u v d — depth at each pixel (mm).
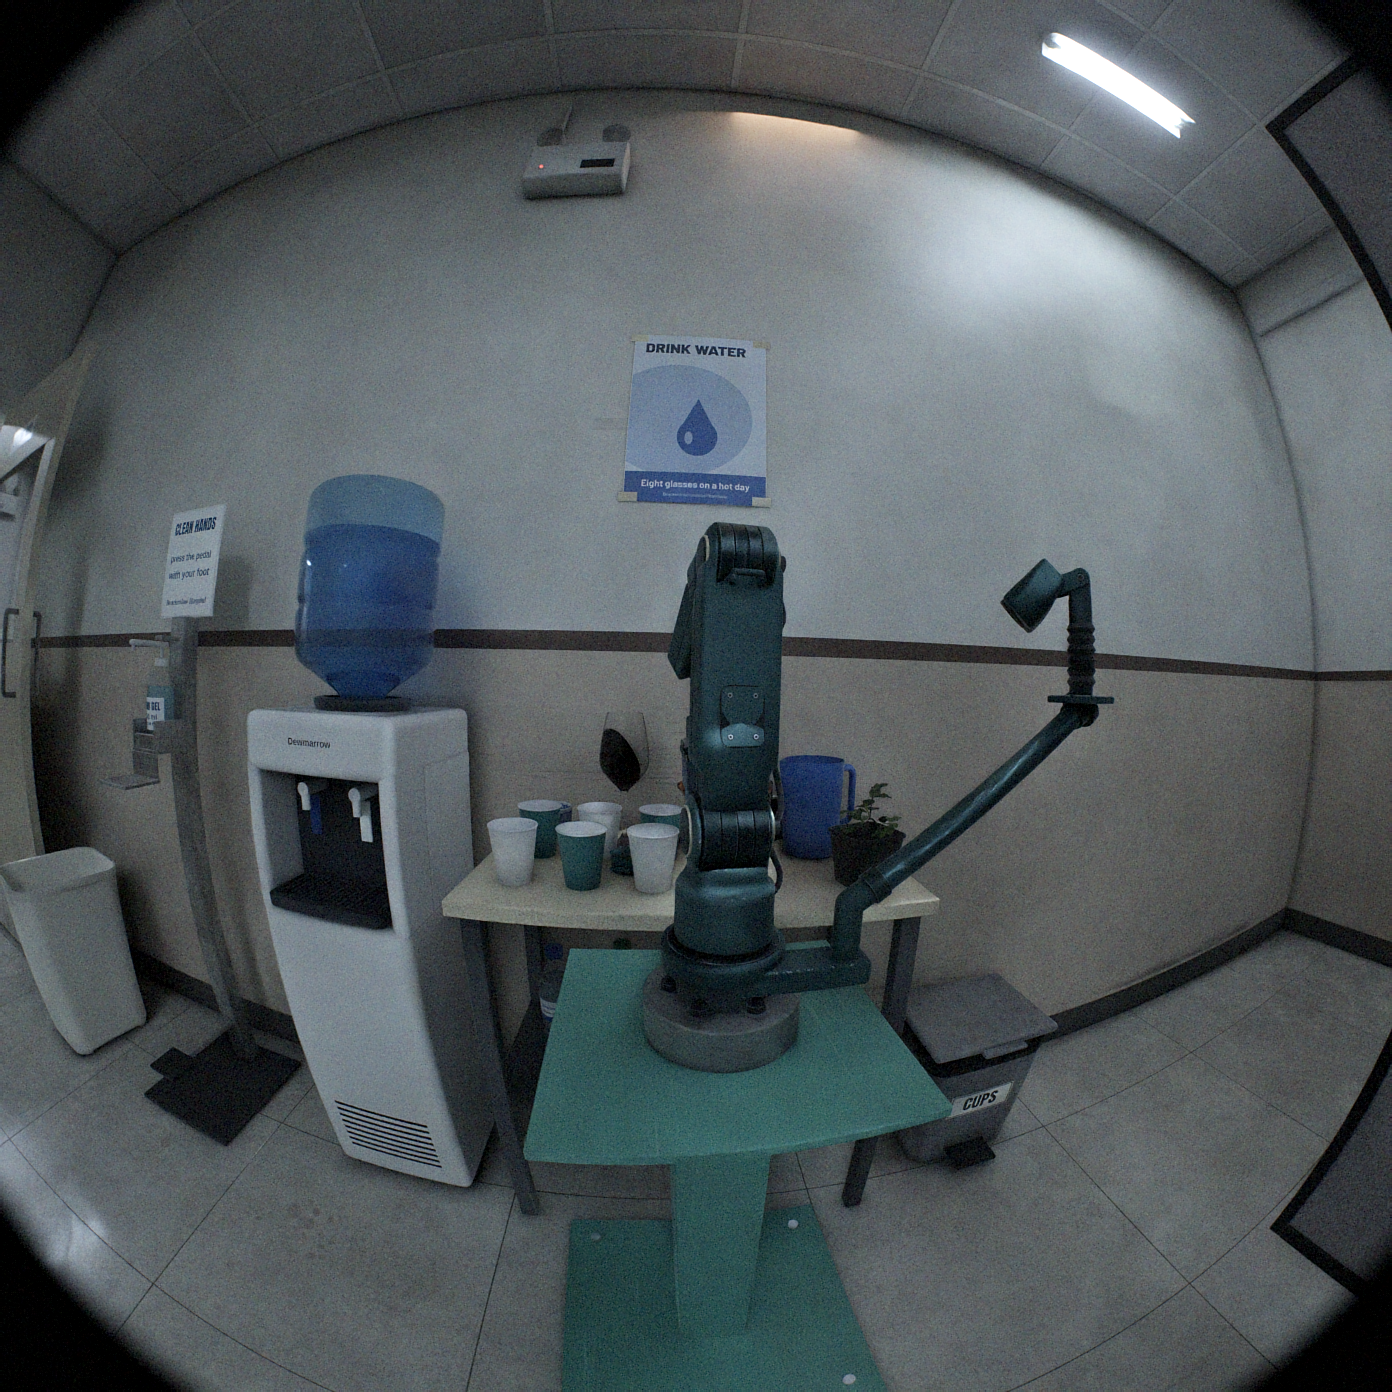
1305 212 588
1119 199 1143
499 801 1014
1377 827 870
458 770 923
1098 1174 596
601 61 912
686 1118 312
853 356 1090
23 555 577
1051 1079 963
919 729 1093
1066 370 1151
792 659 1069
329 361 974
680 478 1048
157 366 897
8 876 427
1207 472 1208
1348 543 1048
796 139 1090
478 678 1012
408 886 688
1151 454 1178
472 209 1005
